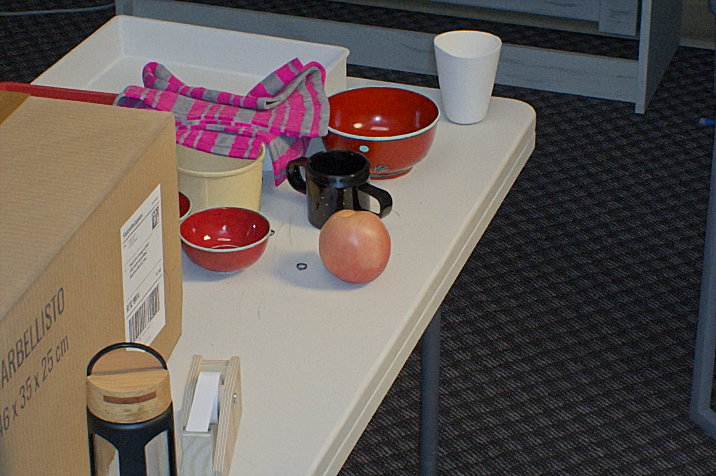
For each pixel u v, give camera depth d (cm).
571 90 442.3
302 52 263.7
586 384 341.2
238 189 230.3
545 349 350.9
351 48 455.1
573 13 465.2
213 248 225.8
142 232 194.8
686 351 350.2
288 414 198.8
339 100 247.4
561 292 368.0
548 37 469.9
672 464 320.7
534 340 353.5
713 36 463.4
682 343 352.5
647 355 349.1
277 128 236.2
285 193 239.6
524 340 353.6
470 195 239.1
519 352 350.1
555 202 398.5
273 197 238.7
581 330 356.4
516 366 346.2
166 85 246.6
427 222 233.3
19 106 201.2
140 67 270.5
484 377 343.2
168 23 269.1
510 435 328.0
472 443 326.1
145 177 193.9
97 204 183.1
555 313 361.5
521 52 442.1
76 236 179.0
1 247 175.9
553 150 418.5
